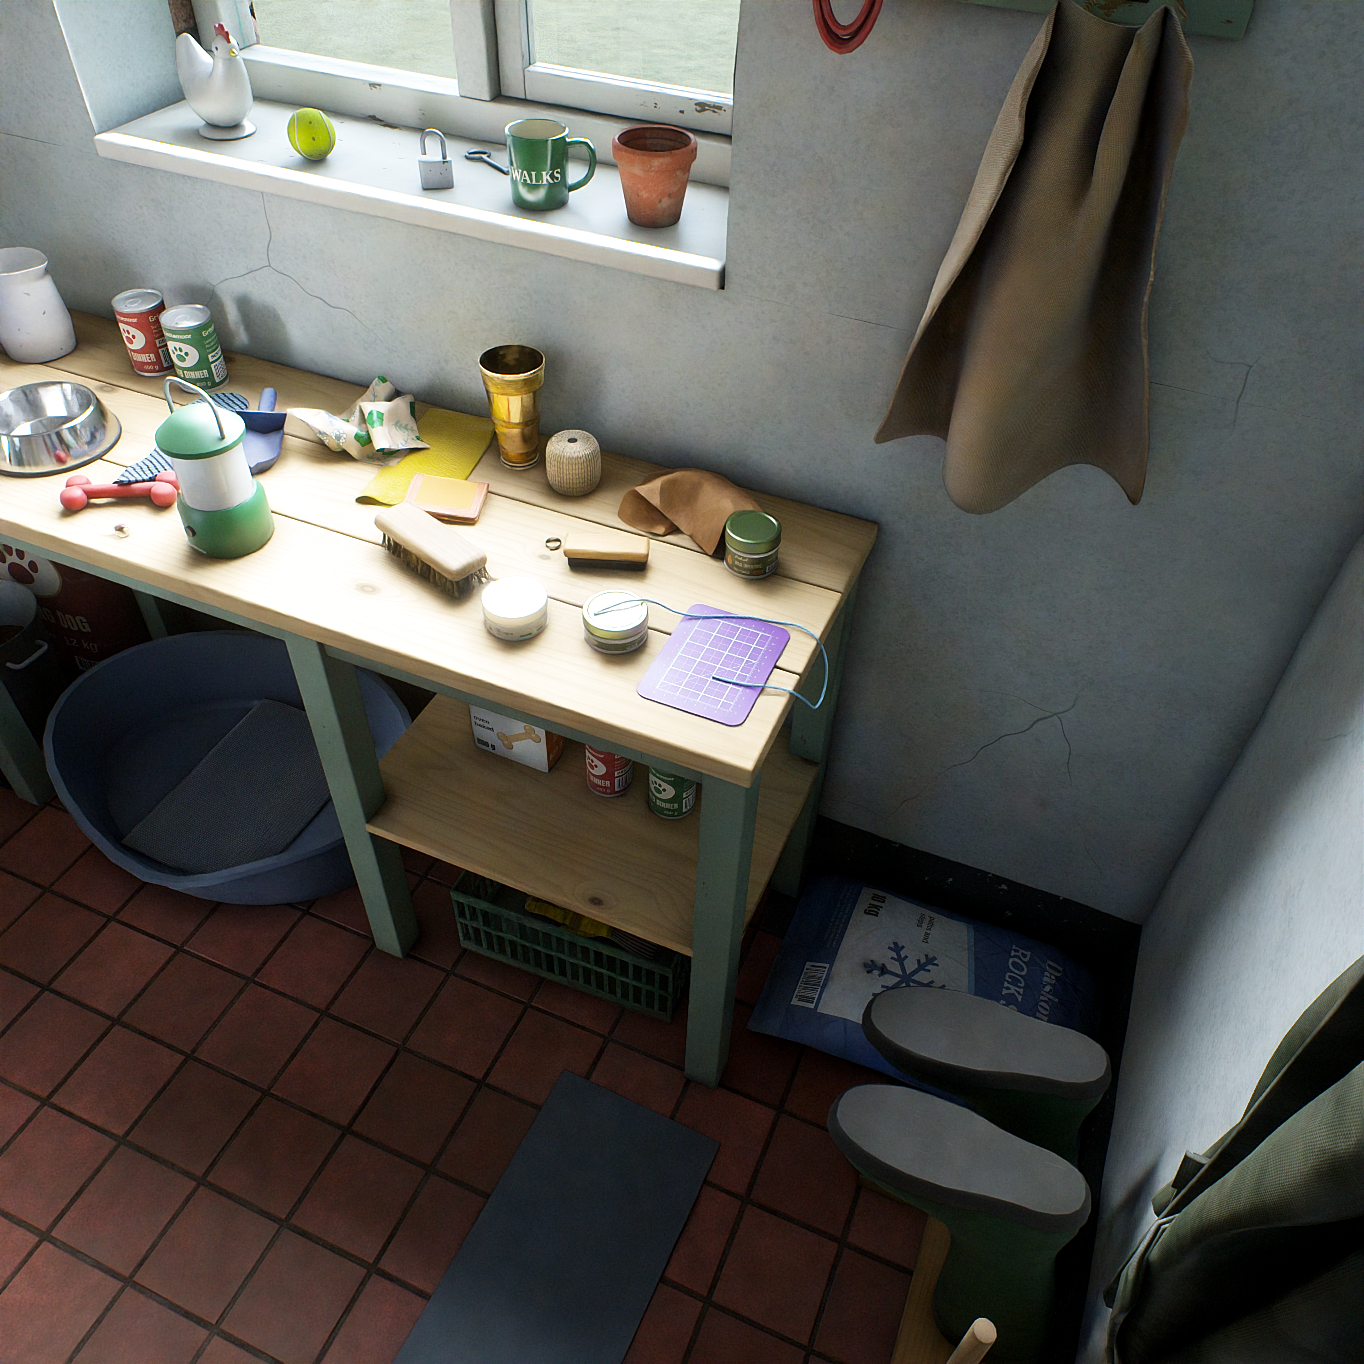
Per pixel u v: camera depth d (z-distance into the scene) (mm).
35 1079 1770
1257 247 1136
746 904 1598
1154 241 1028
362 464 1592
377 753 2236
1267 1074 617
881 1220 1657
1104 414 1297
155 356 1730
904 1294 1585
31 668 2179
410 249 1551
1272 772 1336
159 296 1717
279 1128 1726
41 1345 1505
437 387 1697
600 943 1786
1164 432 1298
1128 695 1557
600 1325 1540
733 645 1337
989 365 1175
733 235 1350
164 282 1783
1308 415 1222
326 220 1576
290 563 1426
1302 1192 484
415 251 1550
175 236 1711
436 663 1302
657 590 1411
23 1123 1720
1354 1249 512
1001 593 1530
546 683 1284
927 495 1477
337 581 1403
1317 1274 538
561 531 1493
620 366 1536
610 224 1464
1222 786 1579
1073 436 1322
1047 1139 1349
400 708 2105
